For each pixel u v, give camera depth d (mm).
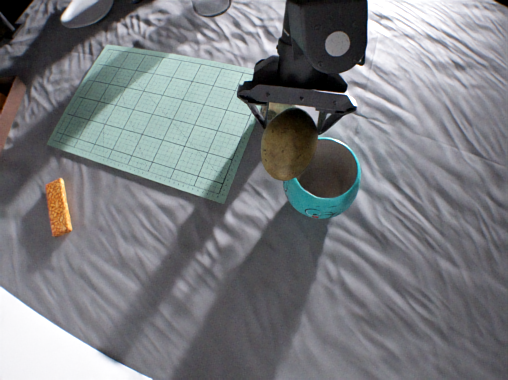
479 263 505
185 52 702
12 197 610
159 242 559
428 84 636
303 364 476
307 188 569
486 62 653
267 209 567
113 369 449
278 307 510
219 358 487
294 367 475
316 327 495
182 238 559
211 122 630
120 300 527
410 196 557
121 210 583
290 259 536
